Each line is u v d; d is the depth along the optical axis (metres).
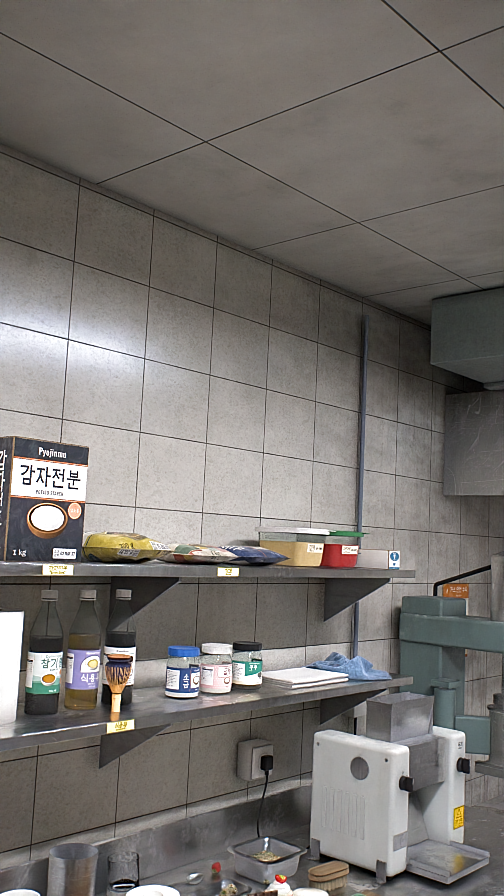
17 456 1.741
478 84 1.676
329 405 2.947
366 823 2.344
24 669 2.021
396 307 3.233
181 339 2.441
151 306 2.362
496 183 2.117
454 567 3.535
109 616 2.194
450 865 2.348
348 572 2.495
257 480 2.657
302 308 2.858
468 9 1.447
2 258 2.022
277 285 2.766
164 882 2.214
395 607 3.199
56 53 1.639
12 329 2.034
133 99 1.796
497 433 3.361
